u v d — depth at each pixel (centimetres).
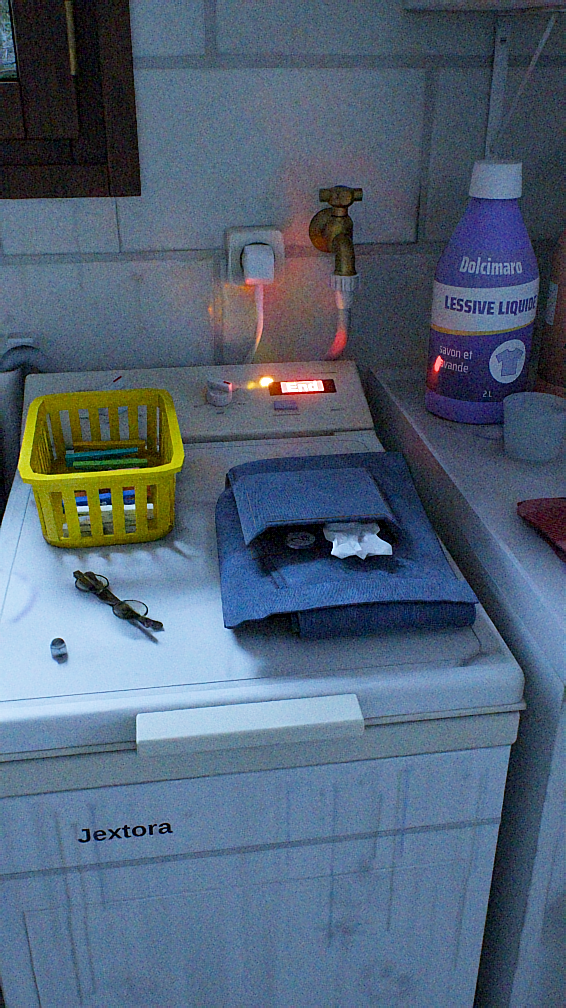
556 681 66.8
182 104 102.0
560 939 82.8
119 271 109.2
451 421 101.5
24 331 110.6
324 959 74.4
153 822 65.3
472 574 83.7
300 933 72.6
